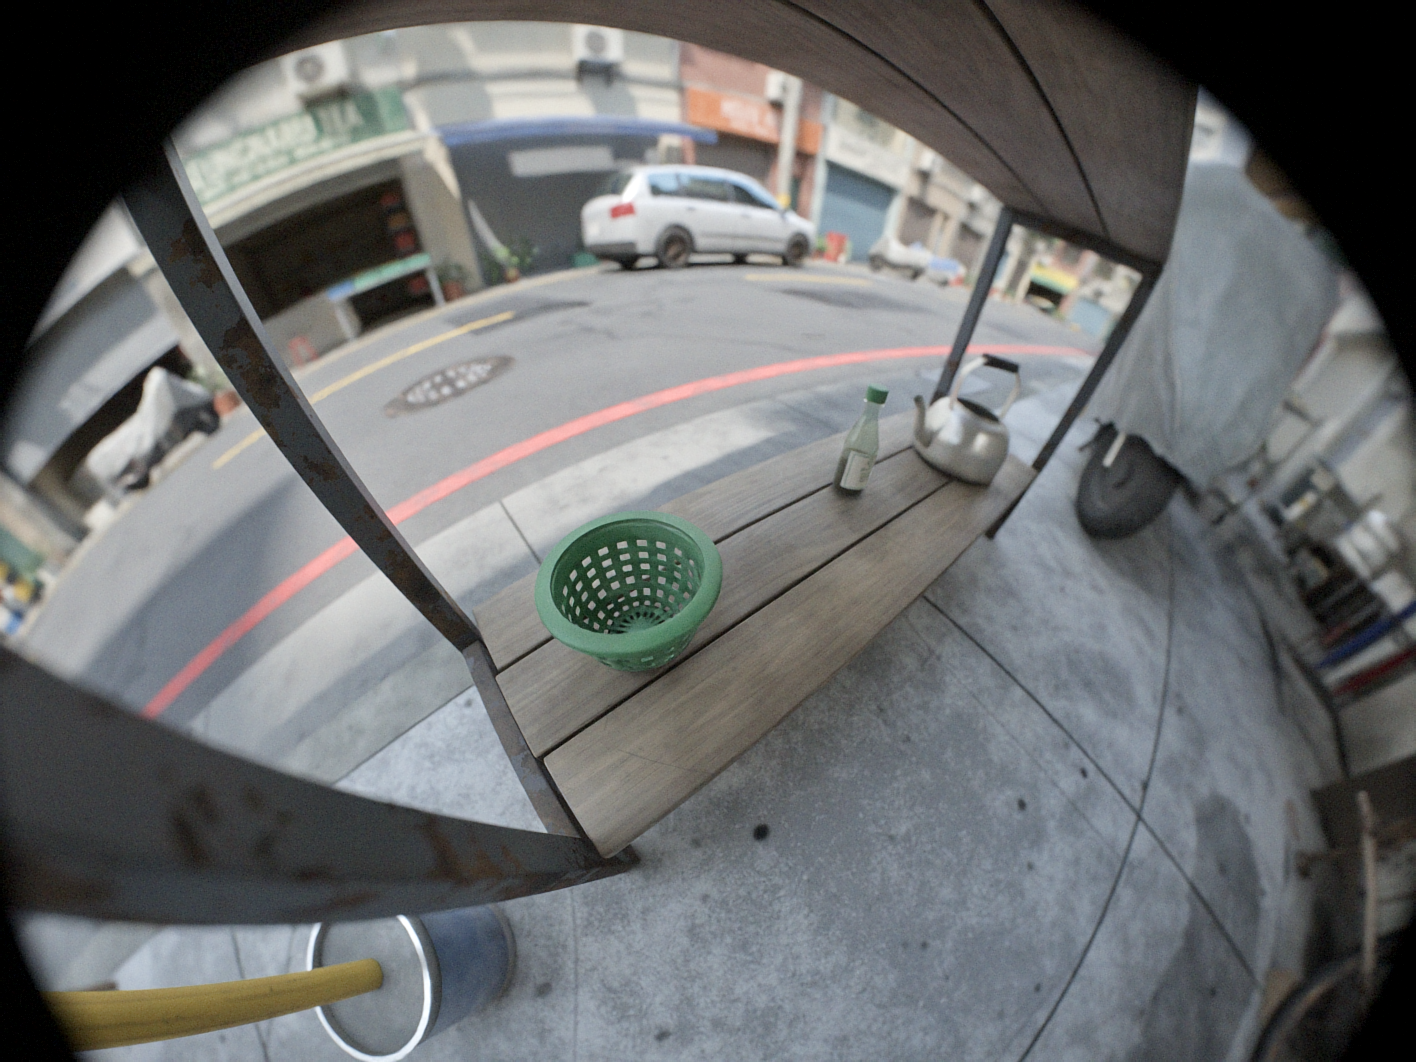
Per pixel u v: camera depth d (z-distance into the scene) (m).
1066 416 0.491
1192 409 0.380
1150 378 0.458
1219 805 0.414
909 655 0.607
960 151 0.187
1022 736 0.526
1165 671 0.597
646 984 0.361
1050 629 0.649
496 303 3.051
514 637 0.355
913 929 0.390
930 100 0.111
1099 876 0.393
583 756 0.296
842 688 0.574
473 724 0.529
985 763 0.505
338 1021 0.184
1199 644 0.648
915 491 0.505
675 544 0.312
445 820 0.114
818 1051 0.316
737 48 0.088
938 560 0.425
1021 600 0.687
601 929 0.394
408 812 0.096
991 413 0.495
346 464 0.188
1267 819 0.369
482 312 2.746
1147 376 0.466
